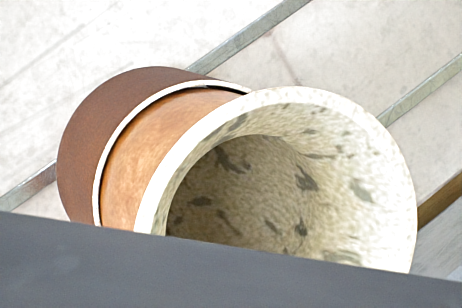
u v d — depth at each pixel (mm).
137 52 382
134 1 378
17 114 366
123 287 55
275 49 406
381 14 425
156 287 56
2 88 362
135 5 378
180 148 256
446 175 454
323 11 413
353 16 419
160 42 385
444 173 453
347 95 425
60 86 371
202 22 391
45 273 55
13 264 56
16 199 369
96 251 64
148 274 59
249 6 398
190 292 56
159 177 256
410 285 69
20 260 57
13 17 359
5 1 357
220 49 393
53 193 377
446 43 442
